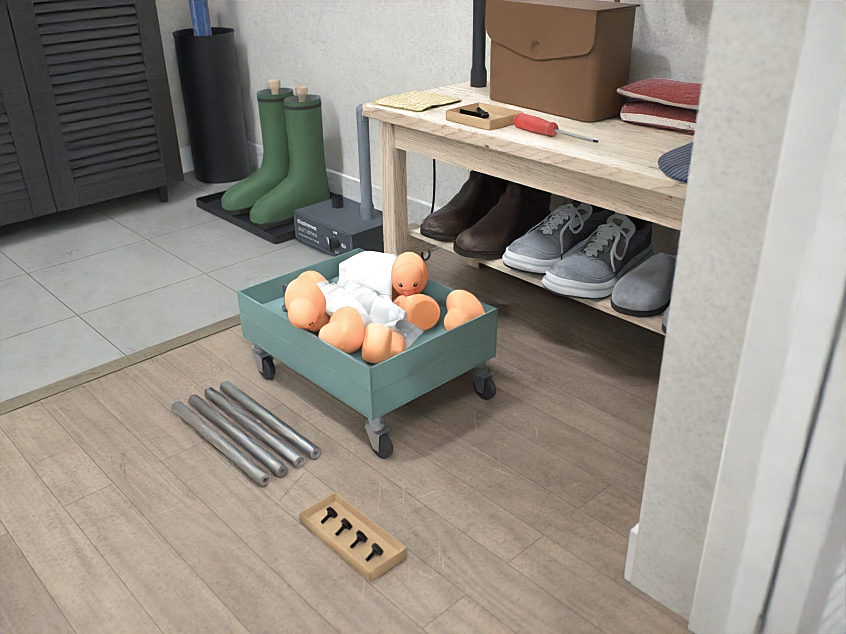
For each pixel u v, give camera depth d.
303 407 1.495
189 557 1.155
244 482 1.303
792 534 0.647
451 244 1.744
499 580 1.107
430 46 2.022
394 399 1.321
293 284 1.364
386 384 1.295
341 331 1.346
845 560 0.712
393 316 1.430
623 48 1.495
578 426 1.427
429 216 1.759
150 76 2.319
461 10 1.907
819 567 0.645
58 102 2.172
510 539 1.177
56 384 1.574
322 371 1.371
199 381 1.582
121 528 1.211
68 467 1.345
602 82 1.491
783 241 0.762
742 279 0.822
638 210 1.303
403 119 1.616
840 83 0.679
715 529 0.939
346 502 1.227
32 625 1.050
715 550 0.949
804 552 0.643
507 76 1.639
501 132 1.468
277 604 1.075
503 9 1.585
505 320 1.791
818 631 0.715
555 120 1.541
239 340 1.728
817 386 0.589
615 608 1.060
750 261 0.809
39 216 2.442
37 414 1.488
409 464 1.338
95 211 2.474
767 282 0.788
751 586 0.694
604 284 1.482
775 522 0.655
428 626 1.039
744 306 0.831
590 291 1.471
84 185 2.293
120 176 2.357
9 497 1.279
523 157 1.414
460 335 1.386
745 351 0.832
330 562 1.142
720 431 0.905
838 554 0.665
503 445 1.381
